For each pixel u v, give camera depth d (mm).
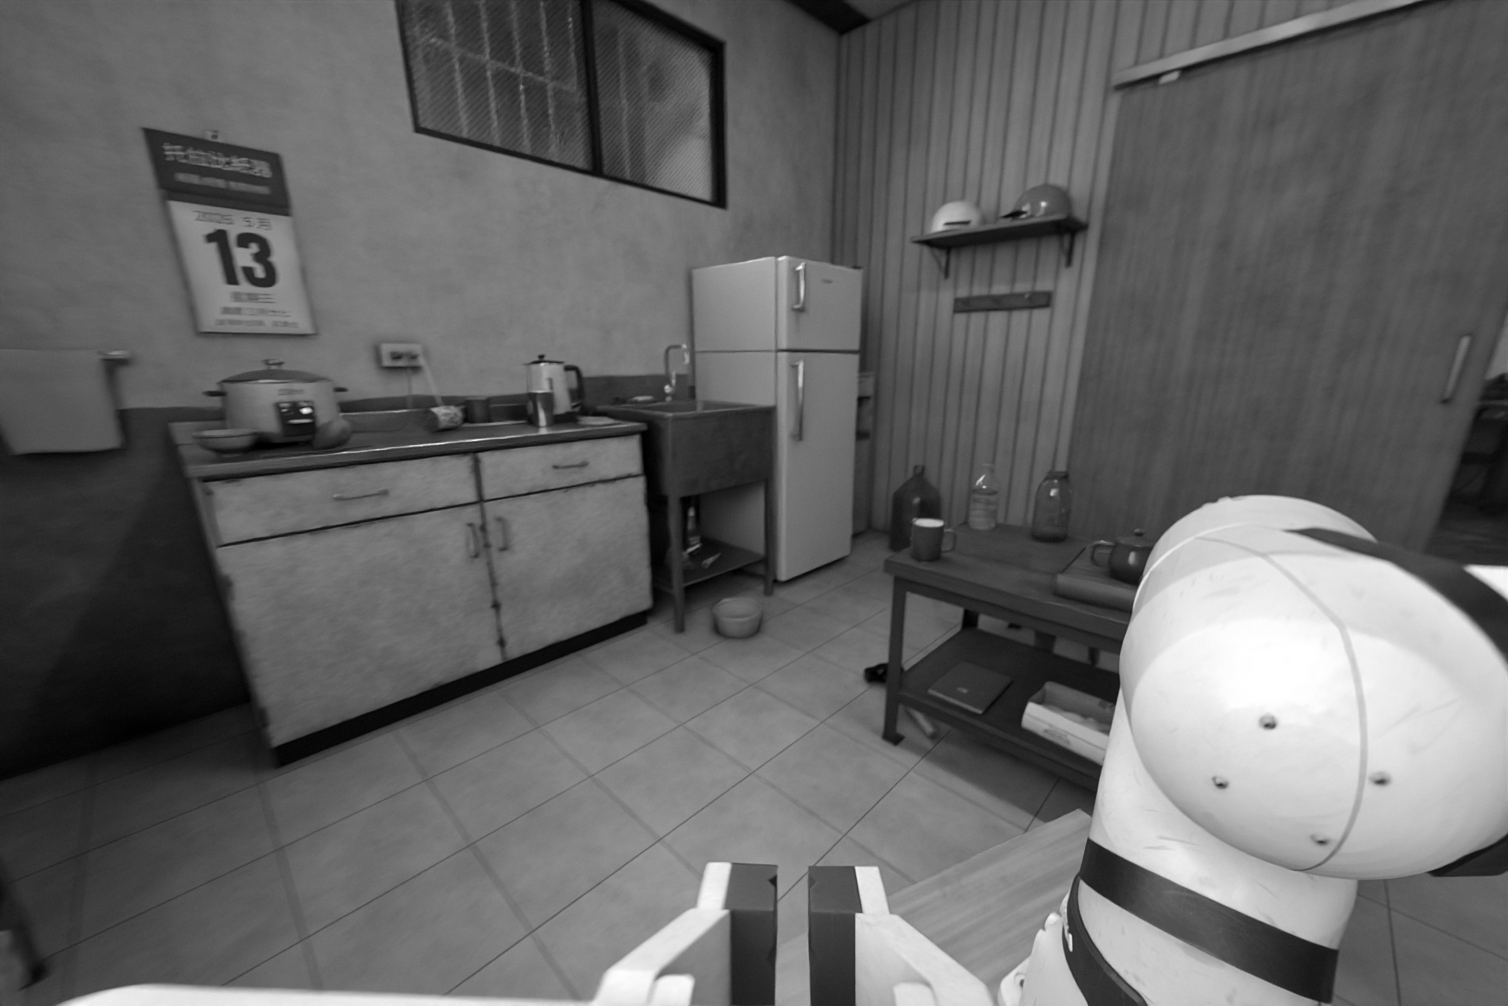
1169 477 2463
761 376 2519
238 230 1585
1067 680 1608
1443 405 1899
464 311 2053
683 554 2377
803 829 1326
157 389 1546
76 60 1351
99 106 1388
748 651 2132
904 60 2927
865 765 1535
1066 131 2511
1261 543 238
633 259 2499
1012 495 2996
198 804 1399
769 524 2535
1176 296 2323
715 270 2581
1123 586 1187
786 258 2303
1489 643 178
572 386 2405
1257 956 257
